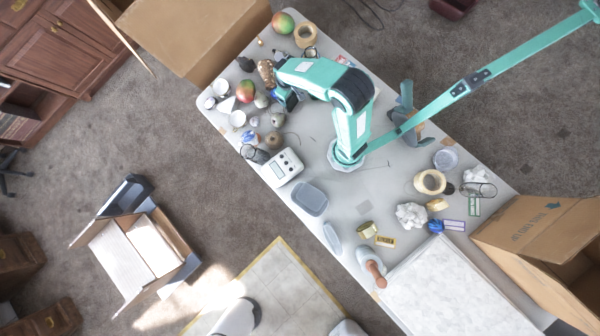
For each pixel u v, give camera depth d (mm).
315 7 1846
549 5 1557
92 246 1441
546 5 1561
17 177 2150
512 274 745
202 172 1843
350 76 371
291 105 938
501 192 829
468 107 1568
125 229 1668
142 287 1233
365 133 577
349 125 447
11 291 1933
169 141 1924
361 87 367
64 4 1512
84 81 1941
